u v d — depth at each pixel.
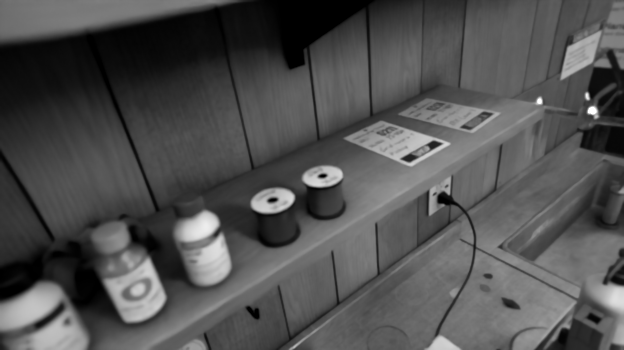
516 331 0.896
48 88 0.450
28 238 0.492
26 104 0.444
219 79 0.568
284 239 0.480
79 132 0.483
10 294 0.324
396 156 0.634
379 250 0.968
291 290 0.822
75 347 0.365
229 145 0.613
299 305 0.854
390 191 0.555
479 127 0.688
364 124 0.752
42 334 0.341
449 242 1.132
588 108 1.108
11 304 0.331
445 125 0.709
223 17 0.544
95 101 0.482
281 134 0.670
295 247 0.476
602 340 0.717
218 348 0.747
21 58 0.429
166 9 0.251
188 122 0.561
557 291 0.976
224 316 0.424
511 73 1.069
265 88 0.621
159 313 0.413
